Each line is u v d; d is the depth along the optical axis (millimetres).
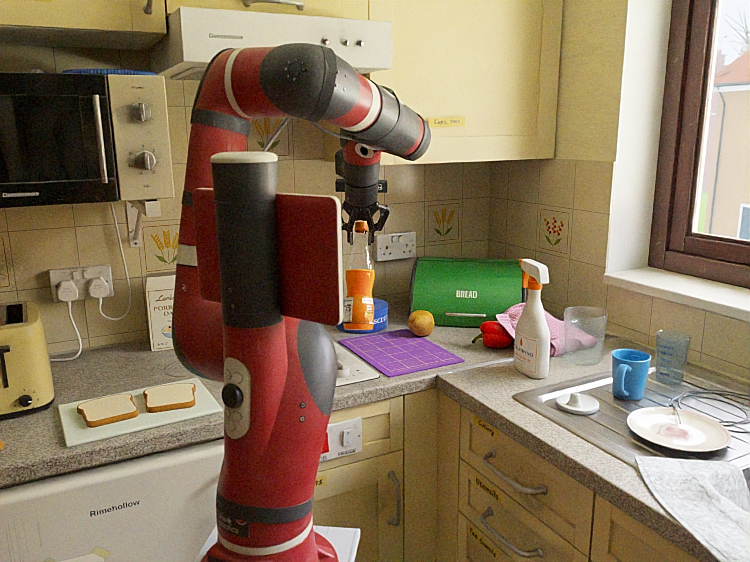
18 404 1299
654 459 1106
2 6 1216
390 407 1489
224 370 834
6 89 1187
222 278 802
